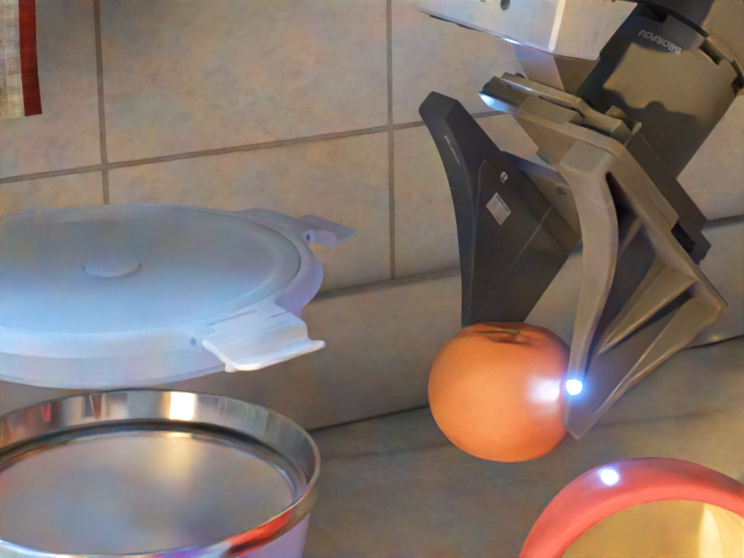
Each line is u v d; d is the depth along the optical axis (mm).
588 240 719
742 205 1069
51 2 838
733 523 696
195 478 777
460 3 722
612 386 746
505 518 848
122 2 856
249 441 769
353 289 943
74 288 671
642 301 742
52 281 678
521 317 805
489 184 780
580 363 731
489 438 732
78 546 764
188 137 886
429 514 851
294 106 912
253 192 909
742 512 632
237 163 902
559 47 683
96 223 746
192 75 881
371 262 951
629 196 704
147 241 725
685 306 759
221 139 895
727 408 973
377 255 952
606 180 707
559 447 925
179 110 881
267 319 644
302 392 930
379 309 944
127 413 784
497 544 823
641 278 741
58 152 854
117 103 864
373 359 947
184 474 778
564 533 626
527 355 739
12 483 745
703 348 1055
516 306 802
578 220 802
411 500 864
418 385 964
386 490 874
